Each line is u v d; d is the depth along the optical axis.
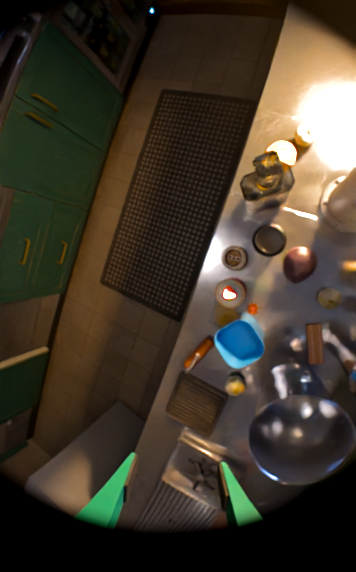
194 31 1.591
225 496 0.107
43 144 1.249
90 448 1.273
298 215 0.547
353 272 0.502
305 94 0.540
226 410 0.594
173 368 0.649
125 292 1.733
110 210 1.804
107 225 1.811
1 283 1.296
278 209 0.563
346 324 0.504
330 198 0.495
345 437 0.363
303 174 0.543
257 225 0.580
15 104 1.027
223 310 0.605
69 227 1.642
